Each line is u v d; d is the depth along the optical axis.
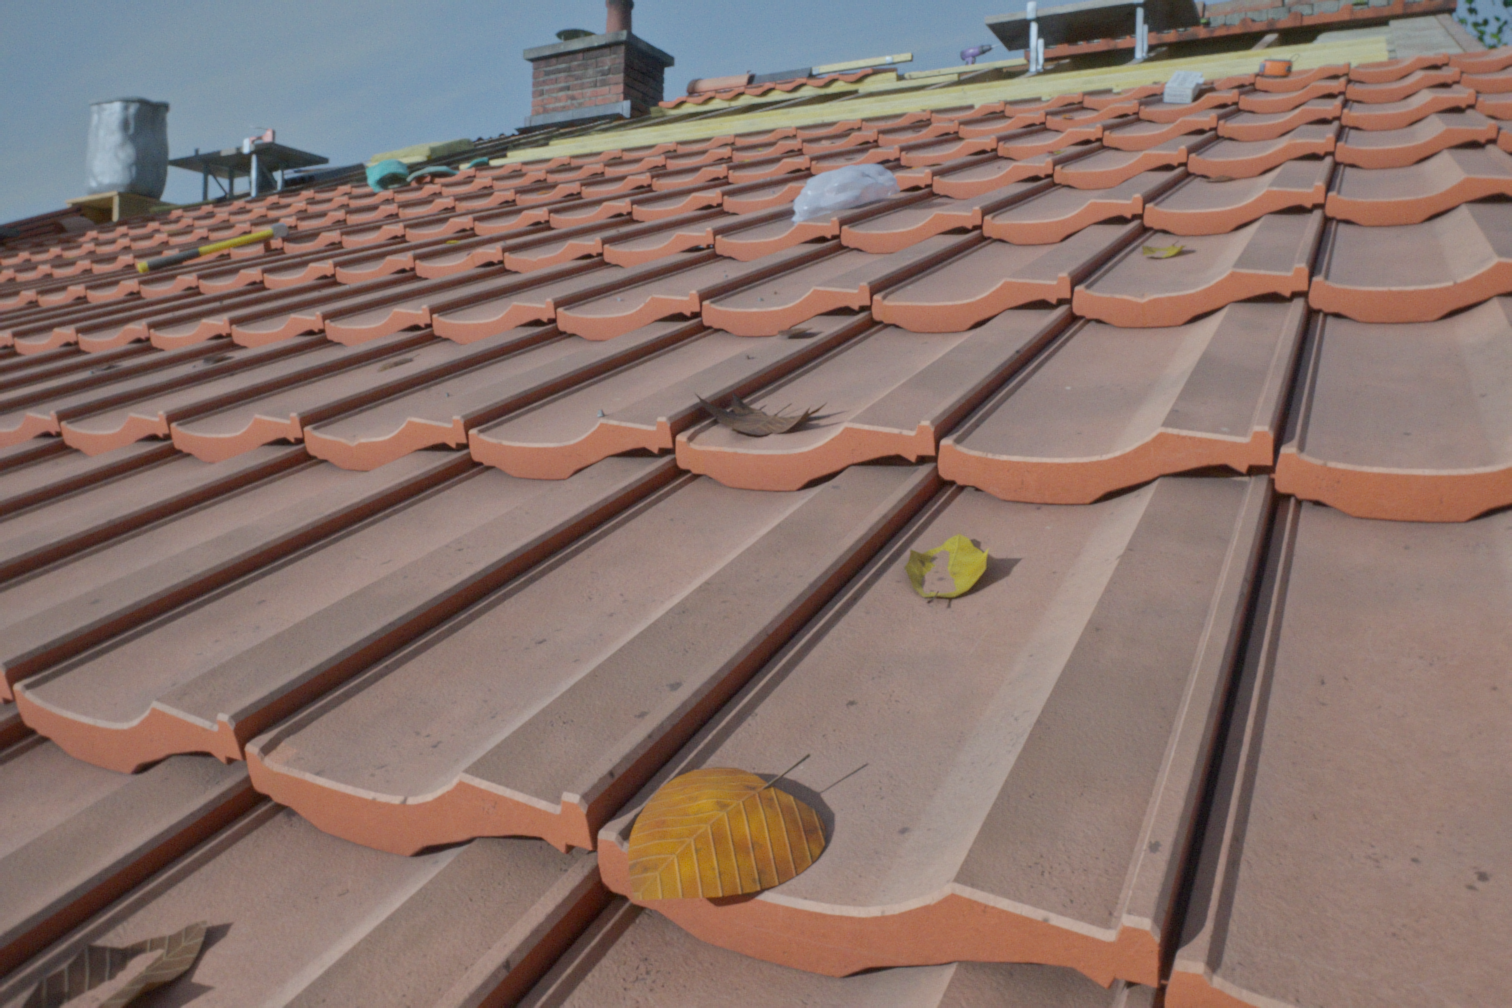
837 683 0.490
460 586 0.607
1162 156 1.598
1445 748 0.388
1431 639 0.461
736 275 1.250
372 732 0.498
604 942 0.382
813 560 0.592
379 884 0.440
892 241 1.443
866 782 0.417
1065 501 0.663
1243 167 1.553
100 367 1.561
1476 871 0.328
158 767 0.513
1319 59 3.293
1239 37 5.159
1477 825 0.347
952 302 1.045
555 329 1.270
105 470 1.009
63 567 0.775
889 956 0.346
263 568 0.708
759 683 0.481
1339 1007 0.287
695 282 1.257
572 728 0.446
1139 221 1.288
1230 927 0.313
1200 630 0.466
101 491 0.986
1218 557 0.533
